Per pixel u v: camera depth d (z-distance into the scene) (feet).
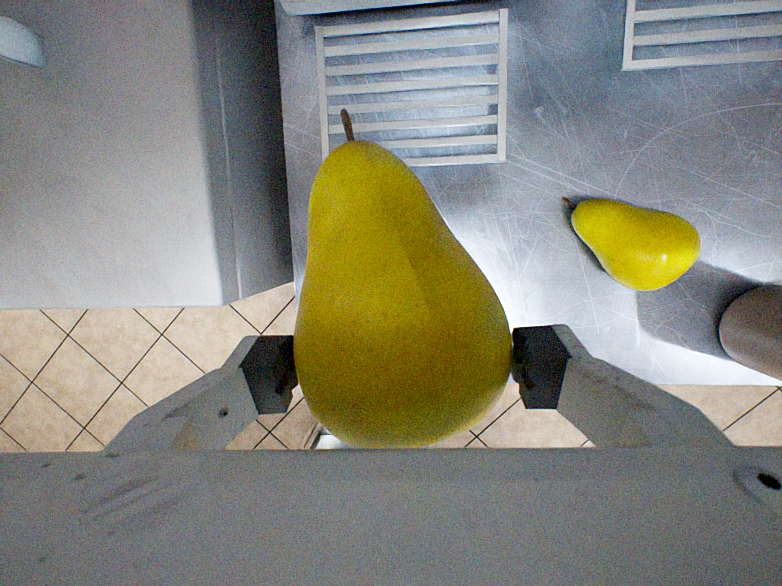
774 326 0.851
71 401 4.719
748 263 0.990
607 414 0.247
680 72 0.934
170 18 0.779
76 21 0.799
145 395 4.602
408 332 0.239
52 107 0.834
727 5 0.833
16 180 0.871
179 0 0.772
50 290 0.909
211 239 0.850
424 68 0.917
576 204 0.968
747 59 0.846
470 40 0.894
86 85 0.819
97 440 4.776
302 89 1.027
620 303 1.038
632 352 1.057
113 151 0.837
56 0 0.796
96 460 0.183
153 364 4.522
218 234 0.865
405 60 0.990
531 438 4.214
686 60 0.858
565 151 0.989
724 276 1.001
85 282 0.896
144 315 4.427
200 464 0.175
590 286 1.039
